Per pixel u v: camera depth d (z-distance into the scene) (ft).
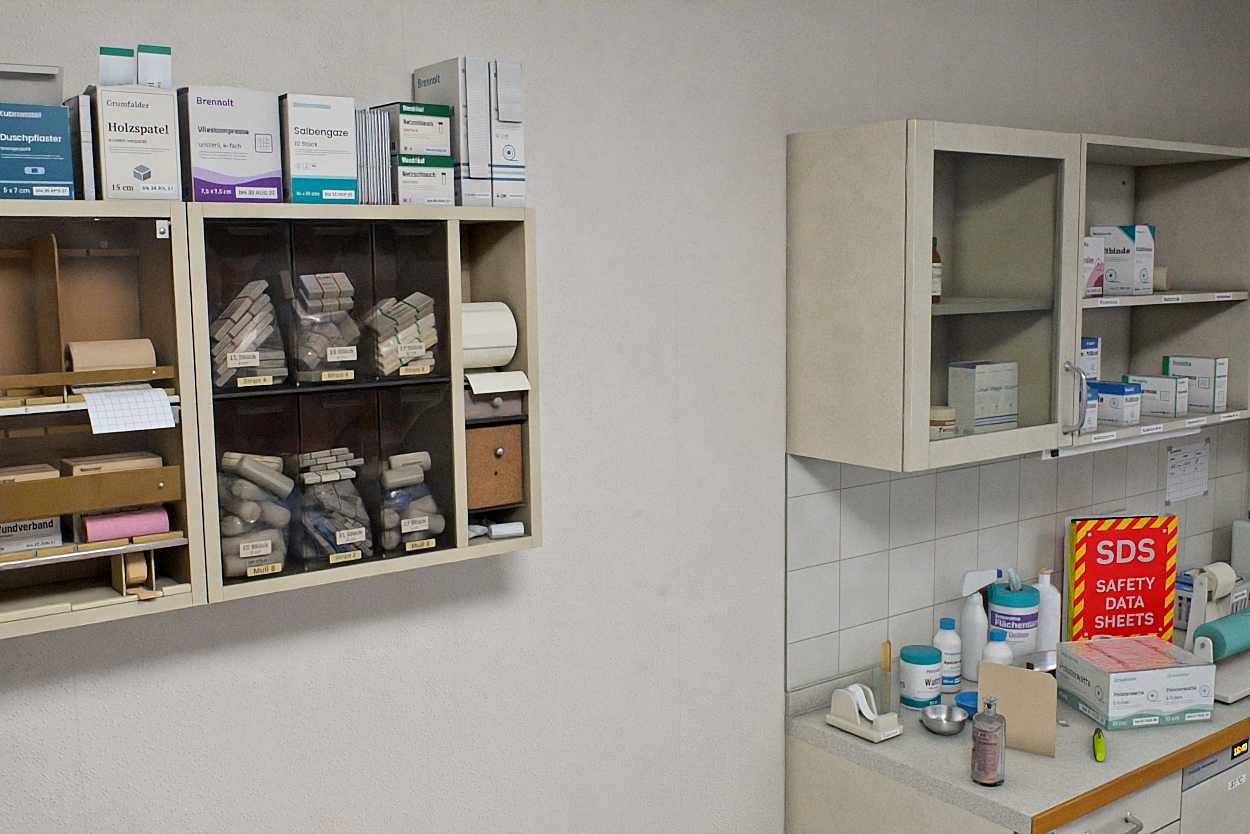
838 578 8.349
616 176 7.001
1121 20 9.773
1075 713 8.129
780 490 7.987
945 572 9.023
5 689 5.322
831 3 7.875
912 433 7.121
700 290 7.441
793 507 8.035
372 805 6.434
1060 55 9.340
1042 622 9.314
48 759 5.453
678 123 7.230
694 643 7.665
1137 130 10.037
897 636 8.767
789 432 7.928
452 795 6.719
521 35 6.554
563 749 7.138
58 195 4.765
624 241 7.074
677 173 7.258
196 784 5.864
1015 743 7.557
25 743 5.390
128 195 4.949
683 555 7.547
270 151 5.309
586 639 7.166
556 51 6.692
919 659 8.174
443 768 6.670
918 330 7.073
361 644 6.316
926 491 8.813
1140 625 9.496
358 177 5.546
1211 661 8.387
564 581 7.036
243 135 5.231
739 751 7.979
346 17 5.970
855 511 8.390
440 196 5.779
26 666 5.365
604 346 7.056
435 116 5.769
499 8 6.461
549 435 6.887
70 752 5.507
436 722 6.619
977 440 7.483
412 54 6.193
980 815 6.916
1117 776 7.128
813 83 7.843
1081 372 7.871
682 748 7.683
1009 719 7.566
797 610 8.142
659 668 7.514
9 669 5.325
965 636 8.793
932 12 8.447
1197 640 8.451
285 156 5.354
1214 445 11.161
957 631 9.169
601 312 7.023
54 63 5.218
